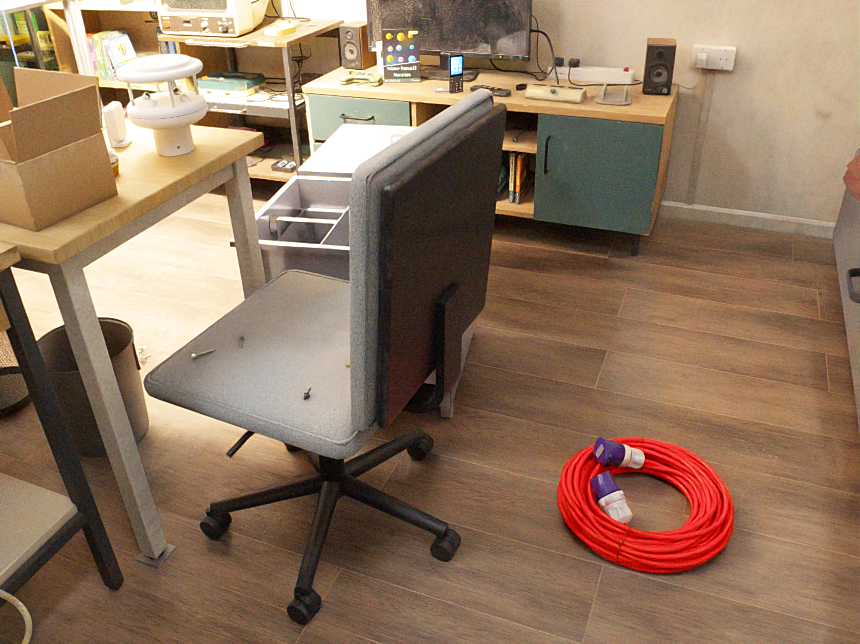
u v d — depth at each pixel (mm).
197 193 1451
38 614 1417
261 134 1548
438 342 1214
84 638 1371
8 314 1122
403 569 1497
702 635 1347
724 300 2363
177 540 1574
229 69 3353
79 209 1215
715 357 2097
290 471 1748
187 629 1386
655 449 1689
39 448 1835
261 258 1686
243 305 1490
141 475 1426
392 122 2671
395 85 2703
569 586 1451
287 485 1555
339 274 1741
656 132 2334
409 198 960
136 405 1810
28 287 2556
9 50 3388
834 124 2538
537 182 2571
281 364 1297
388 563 1511
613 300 2380
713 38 2550
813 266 2542
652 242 2727
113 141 1495
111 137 1490
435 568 1497
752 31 2493
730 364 2066
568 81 2696
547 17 2726
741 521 1578
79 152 1189
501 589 1449
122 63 3247
